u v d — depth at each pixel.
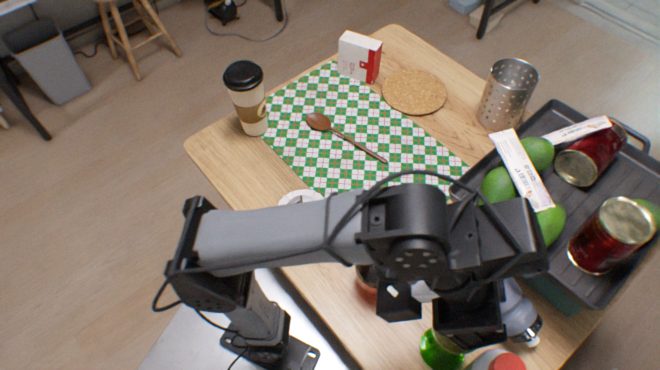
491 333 0.496
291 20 2.415
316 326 0.838
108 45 2.329
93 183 1.821
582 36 2.279
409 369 0.704
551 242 0.649
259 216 0.414
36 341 1.454
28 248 1.655
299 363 0.791
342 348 0.814
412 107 1.015
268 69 2.191
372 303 0.768
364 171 0.926
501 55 2.207
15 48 1.941
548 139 0.752
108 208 1.749
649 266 1.547
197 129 1.976
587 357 1.380
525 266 0.377
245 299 0.490
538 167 0.696
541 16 2.383
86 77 2.199
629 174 0.760
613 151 0.719
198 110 2.043
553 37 2.279
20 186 1.823
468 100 1.039
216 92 2.108
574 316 0.744
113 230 1.691
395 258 0.359
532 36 2.287
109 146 1.934
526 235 0.366
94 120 2.027
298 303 0.865
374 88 1.070
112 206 1.754
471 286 0.436
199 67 2.215
